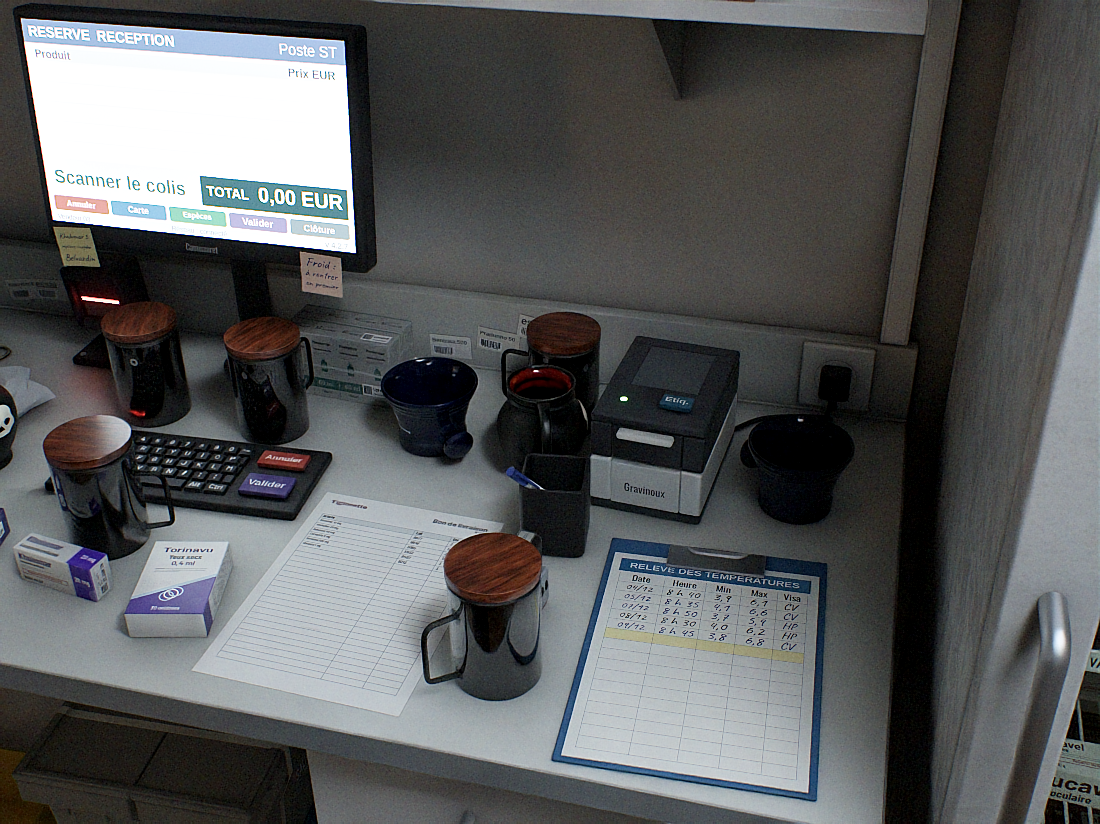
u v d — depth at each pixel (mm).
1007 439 909
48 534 1387
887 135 1406
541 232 1579
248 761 1532
